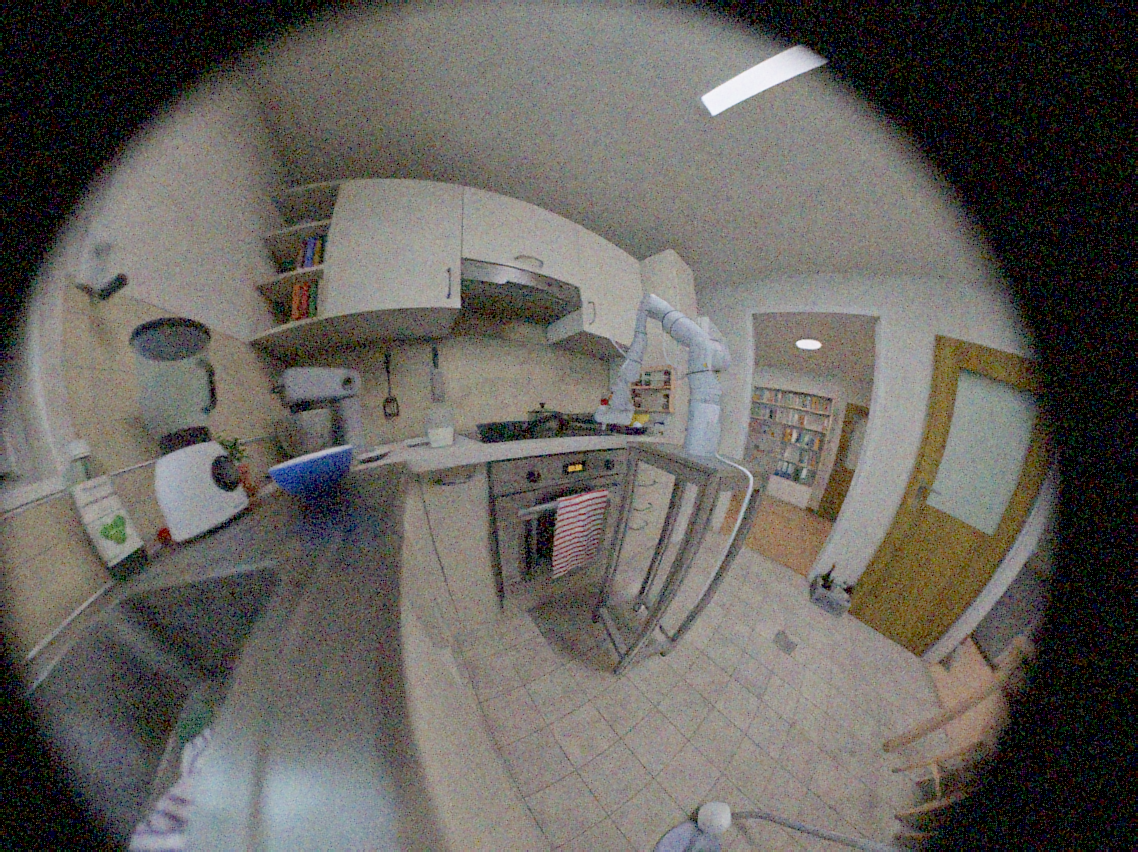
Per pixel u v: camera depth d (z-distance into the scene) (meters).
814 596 0.582
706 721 0.386
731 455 1.329
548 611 1.065
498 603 0.861
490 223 0.425
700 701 0.470
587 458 0.724
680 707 0.480
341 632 0.071
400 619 0.119
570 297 0.702
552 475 0.683
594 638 0.881
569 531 0.726
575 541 0.764
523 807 0.252
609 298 0.783
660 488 1.141
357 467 0.448
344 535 0.154
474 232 0.430
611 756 0.384
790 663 0.395
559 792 0.294
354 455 0.579
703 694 0.491
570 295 0.698
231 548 0.111
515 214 0.426
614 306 0.814
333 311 0.383
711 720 0.381
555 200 0.464
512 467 0.609
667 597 0.459
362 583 0.104
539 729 0.515
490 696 0.643
